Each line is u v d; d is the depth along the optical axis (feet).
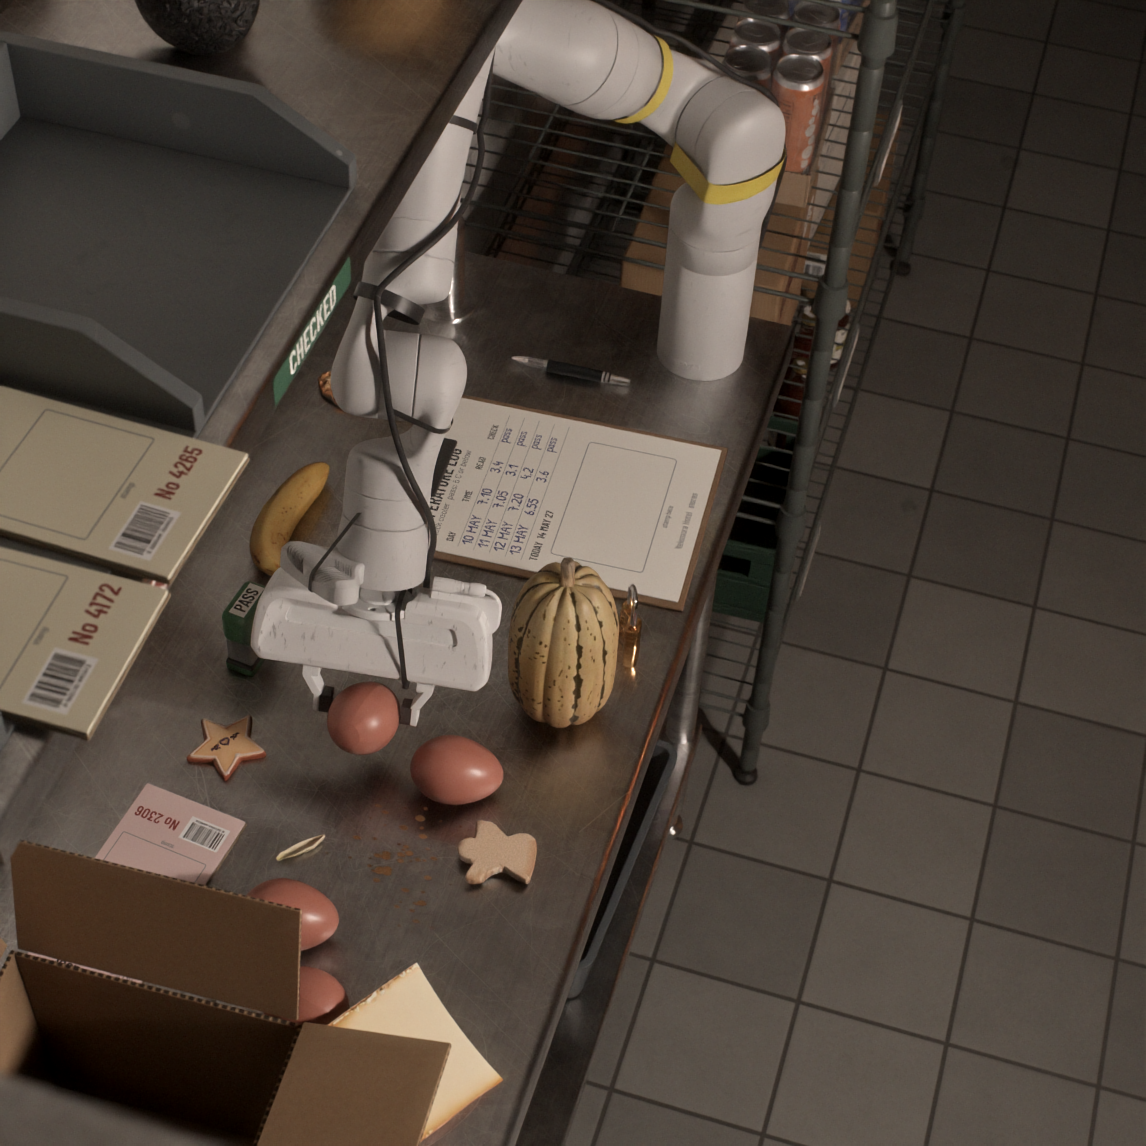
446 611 5.313
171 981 4.391
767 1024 8.488
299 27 4.469
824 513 10.534
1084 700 9.748
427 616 5.321
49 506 3.407
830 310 7.139
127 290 3.820
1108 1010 8.592
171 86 4.002
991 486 10.718
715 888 8.939
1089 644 9.992
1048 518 10.573
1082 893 8.993
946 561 10.336
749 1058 8.376
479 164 5.102
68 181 4.041
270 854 5.434
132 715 5.734
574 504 6.342
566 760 5.687
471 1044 5.009
